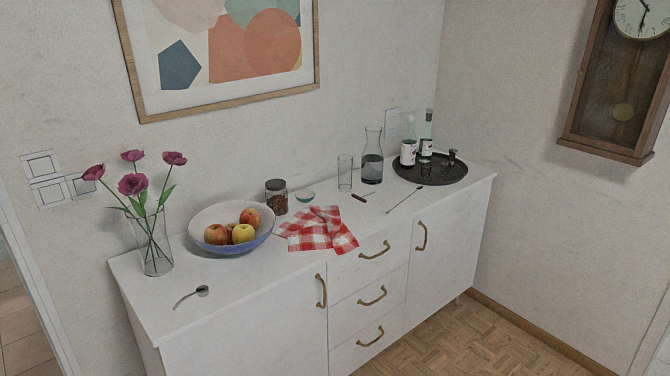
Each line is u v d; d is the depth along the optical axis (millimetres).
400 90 2026
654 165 1537
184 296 1186
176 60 1299
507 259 2164
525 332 2193
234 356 1294
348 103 1840
